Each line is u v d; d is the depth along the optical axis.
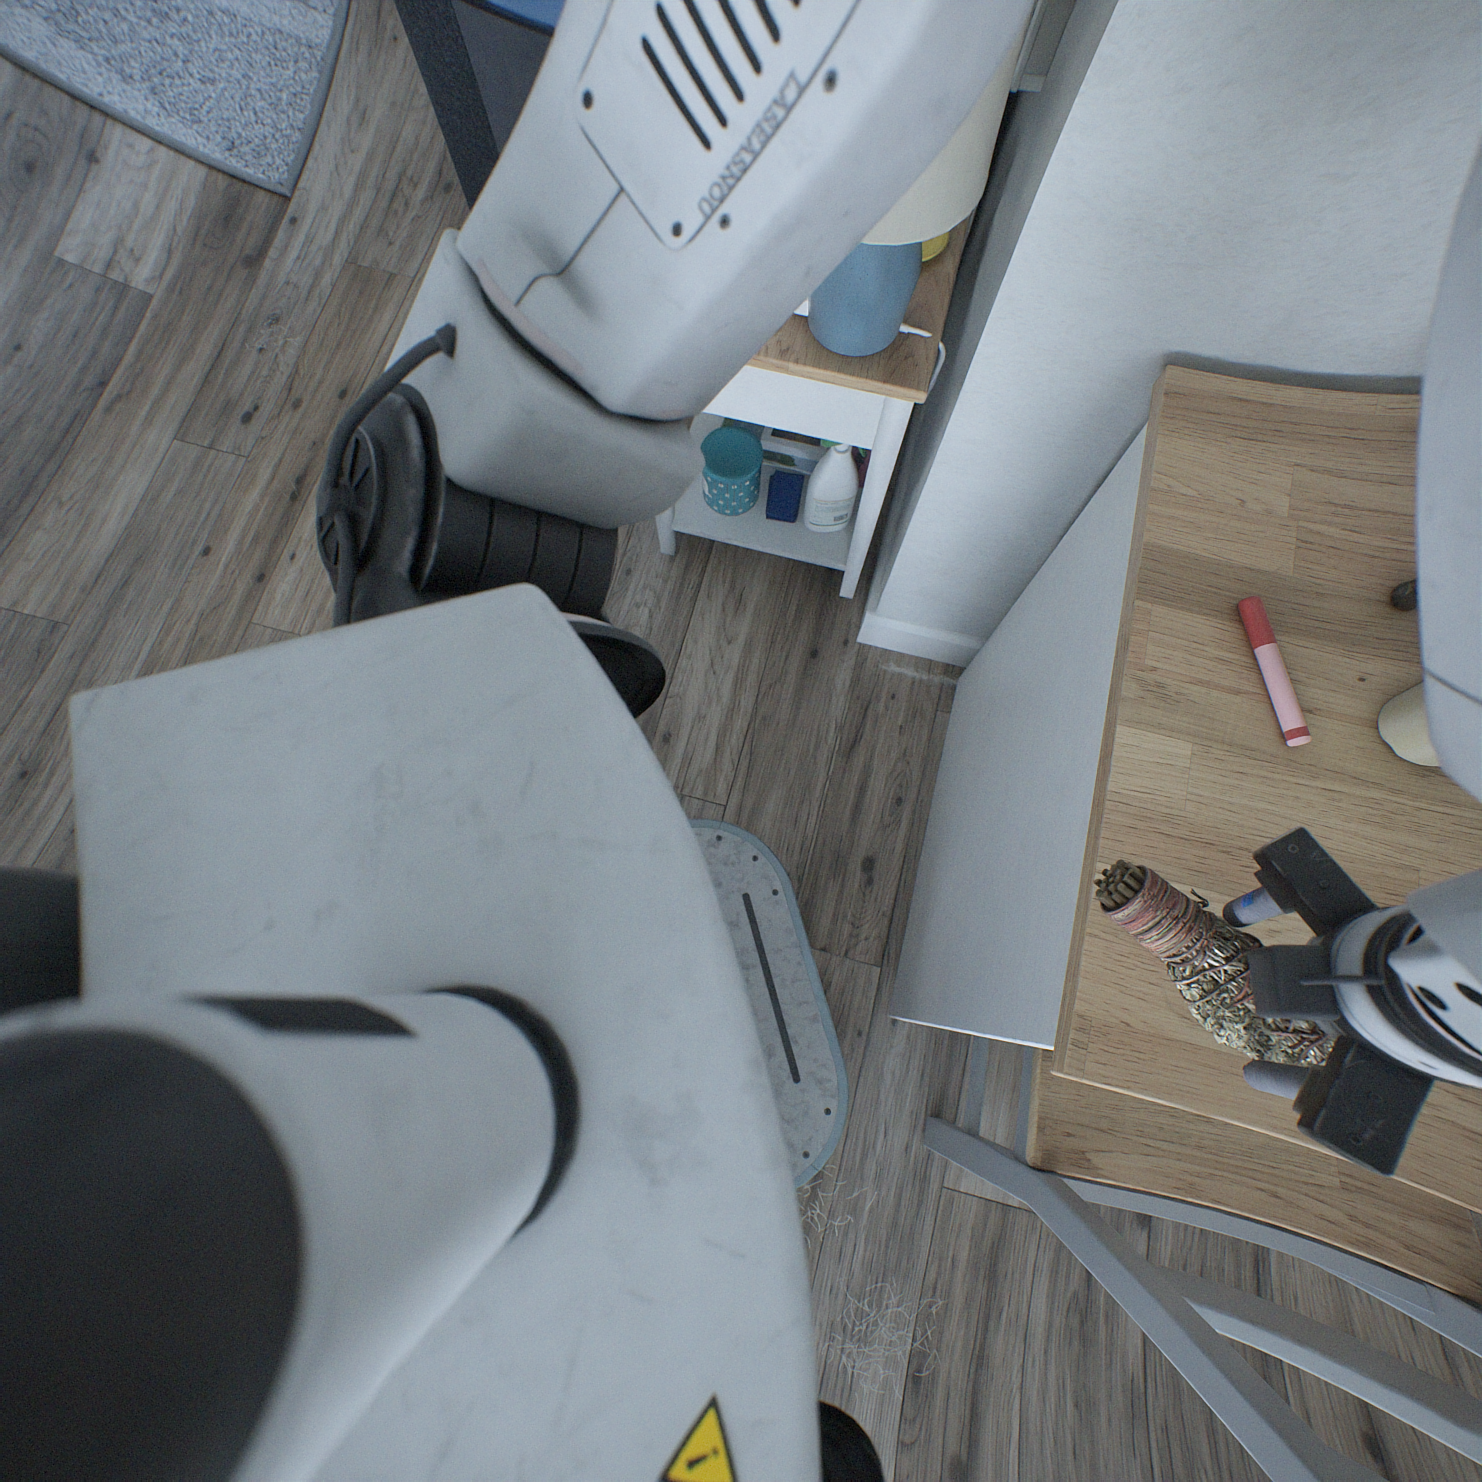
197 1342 0.071
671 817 0.236
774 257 0.255
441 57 1.309
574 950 0.225
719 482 1.335
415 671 0.248
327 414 1.608
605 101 0.242
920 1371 1.156
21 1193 0.063
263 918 0.228
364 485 0.314
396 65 1.846
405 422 0.307
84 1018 0.093
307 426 1.600
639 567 1.510
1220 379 0.733
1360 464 0.707
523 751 0.241
